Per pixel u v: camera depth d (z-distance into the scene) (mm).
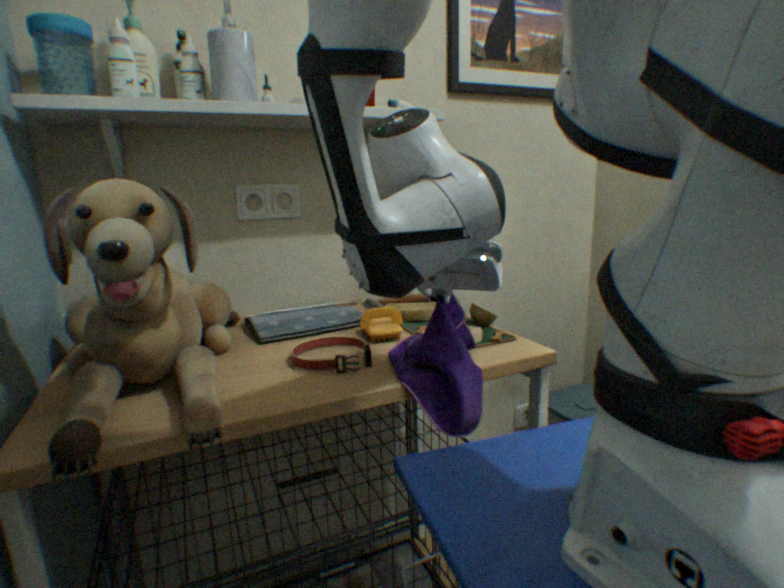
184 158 1006
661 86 259
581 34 289
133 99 786
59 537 757
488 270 631
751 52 211
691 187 249
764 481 256
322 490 1304
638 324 291
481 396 739
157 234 584
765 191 229
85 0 883
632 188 1388
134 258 502
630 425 302
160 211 587
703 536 259
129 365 654
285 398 661
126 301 517
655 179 1318
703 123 235
